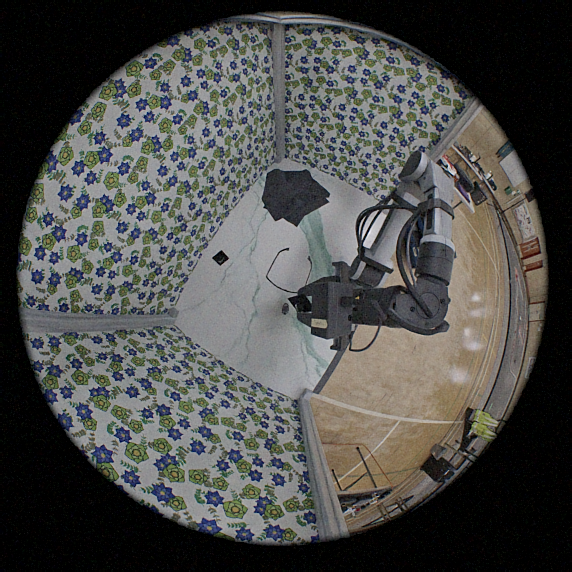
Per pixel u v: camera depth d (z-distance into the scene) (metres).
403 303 0.153
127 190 0.162
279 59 0.137
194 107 0.157
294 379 0.448
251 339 0.474
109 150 0.081
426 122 0.153
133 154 0.129
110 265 0.192
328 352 0.464
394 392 1.097
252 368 0.456
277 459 0.158
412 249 1.126
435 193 0.131
